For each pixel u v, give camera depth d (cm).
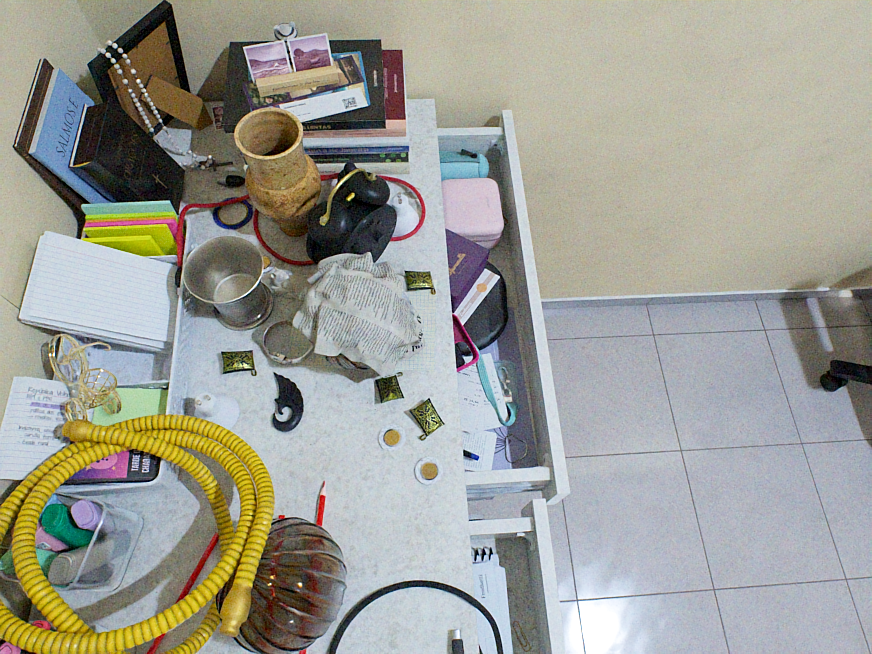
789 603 133.8
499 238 90.3
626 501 141.6
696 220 129.5
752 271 152.8
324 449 67.6
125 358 70.6
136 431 59.9
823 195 124.3
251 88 76.8
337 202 66.2
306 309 63.4
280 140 70.0
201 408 64.1
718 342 161.1
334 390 70.7
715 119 101.7
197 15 77.6
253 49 72.9
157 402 65.0
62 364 61.3
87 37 77.0
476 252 83.5
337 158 81.4
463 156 92.1
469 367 81.6
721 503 142.6
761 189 120.9
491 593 68.8
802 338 162.9
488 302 85.5
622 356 157.8
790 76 94.1
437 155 86.8
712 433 150.0
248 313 71.3
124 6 75.7
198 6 76.4
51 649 43.8
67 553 52.3
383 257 78.9
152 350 69.0
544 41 84.9
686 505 141.9
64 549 56.1
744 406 153.5
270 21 79.1
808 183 120.2
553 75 90.6
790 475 146.4
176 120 87.1
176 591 60.7
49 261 63.4
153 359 70.8
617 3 80.3
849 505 143.9
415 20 80.4
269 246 78.7
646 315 163.5
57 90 66.5
